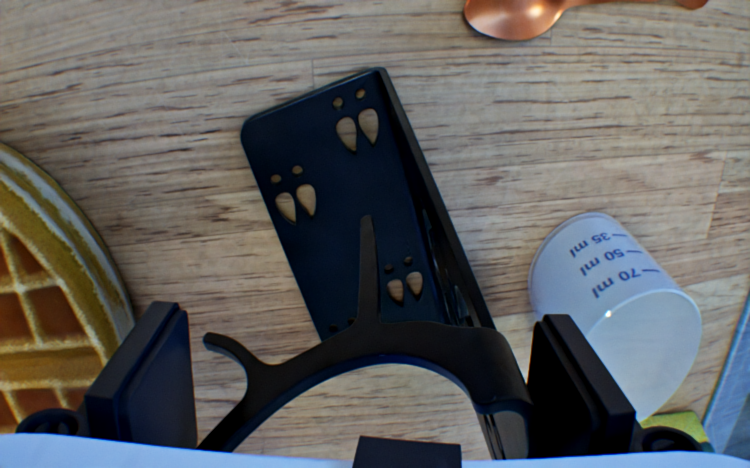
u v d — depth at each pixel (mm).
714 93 230
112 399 86
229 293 247
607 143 235
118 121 206
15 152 200
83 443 54
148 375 98
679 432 85
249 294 248
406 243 241
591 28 211
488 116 224
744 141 243
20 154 202
